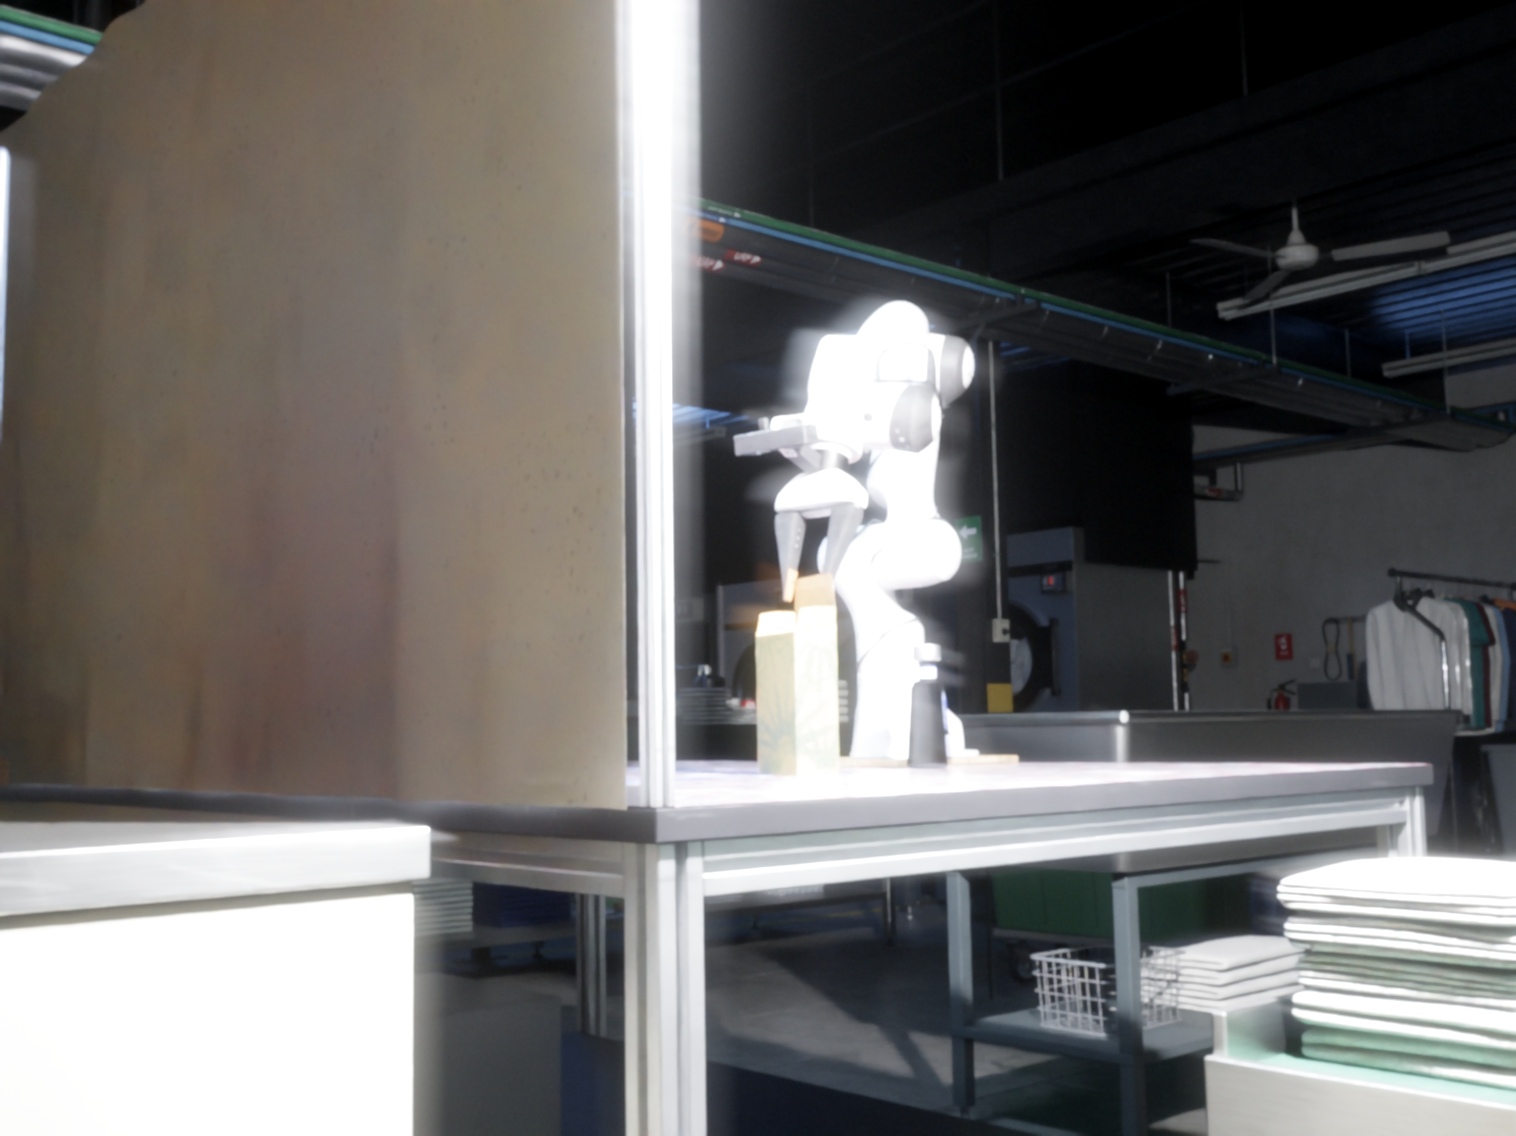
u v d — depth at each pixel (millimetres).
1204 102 13622
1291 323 10794
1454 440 11690
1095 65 12465
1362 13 12060
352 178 1609
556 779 1275
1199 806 1714
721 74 13938
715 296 10068
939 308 7705
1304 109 7034
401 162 1528
